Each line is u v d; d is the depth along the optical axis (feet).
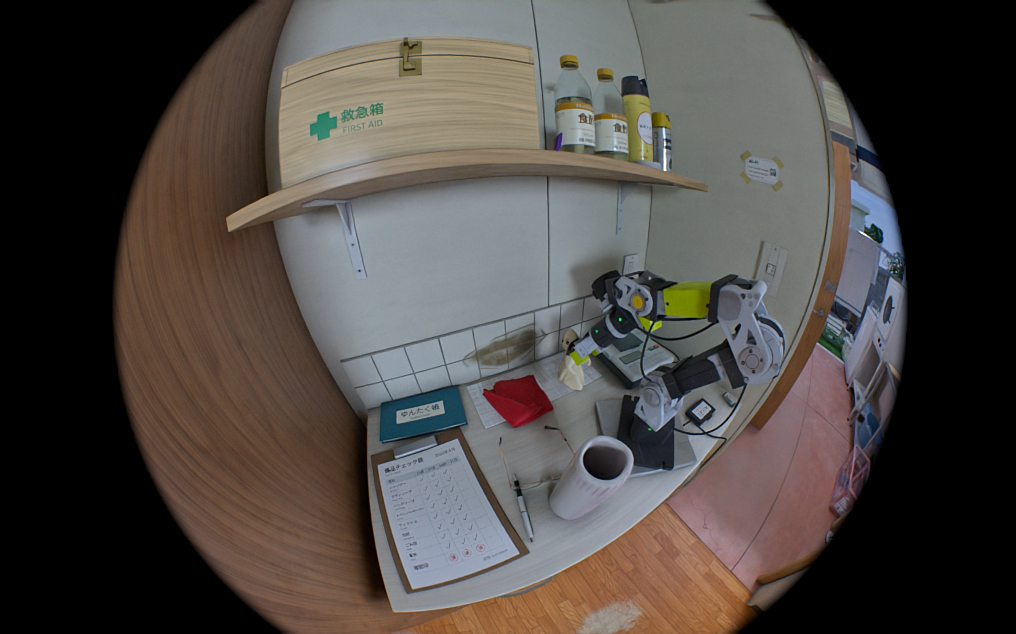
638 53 1.244
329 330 1.361
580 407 1.691
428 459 1.328
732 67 0.592
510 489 1.158
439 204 1.363
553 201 1.659
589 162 0.866
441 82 0.561
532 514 1.003
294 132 0.420
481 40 0.513
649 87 1.443
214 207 0.384
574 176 1.531
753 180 1.003
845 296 2.909
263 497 0.348
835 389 2.164
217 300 0.446
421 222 1.365
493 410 1.723
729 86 0.747
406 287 1.494
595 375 1.972
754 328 0.567
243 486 0.282
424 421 1.578
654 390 1.109
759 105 0.613
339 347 1.437
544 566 0.711
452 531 0.897
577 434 1.478
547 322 2.084
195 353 0.284
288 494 0.499
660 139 1.285
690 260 1.833
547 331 2.130
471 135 0.696
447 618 1.160
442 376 1.870
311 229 1.074
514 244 1.685
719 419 1.288
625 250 2.173
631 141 1.267
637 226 2.116
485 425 1.599
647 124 1.155
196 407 0.223
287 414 0.776
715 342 1.713
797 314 0.889
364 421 1.765
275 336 0.865
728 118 0.942
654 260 2.251
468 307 1.746
